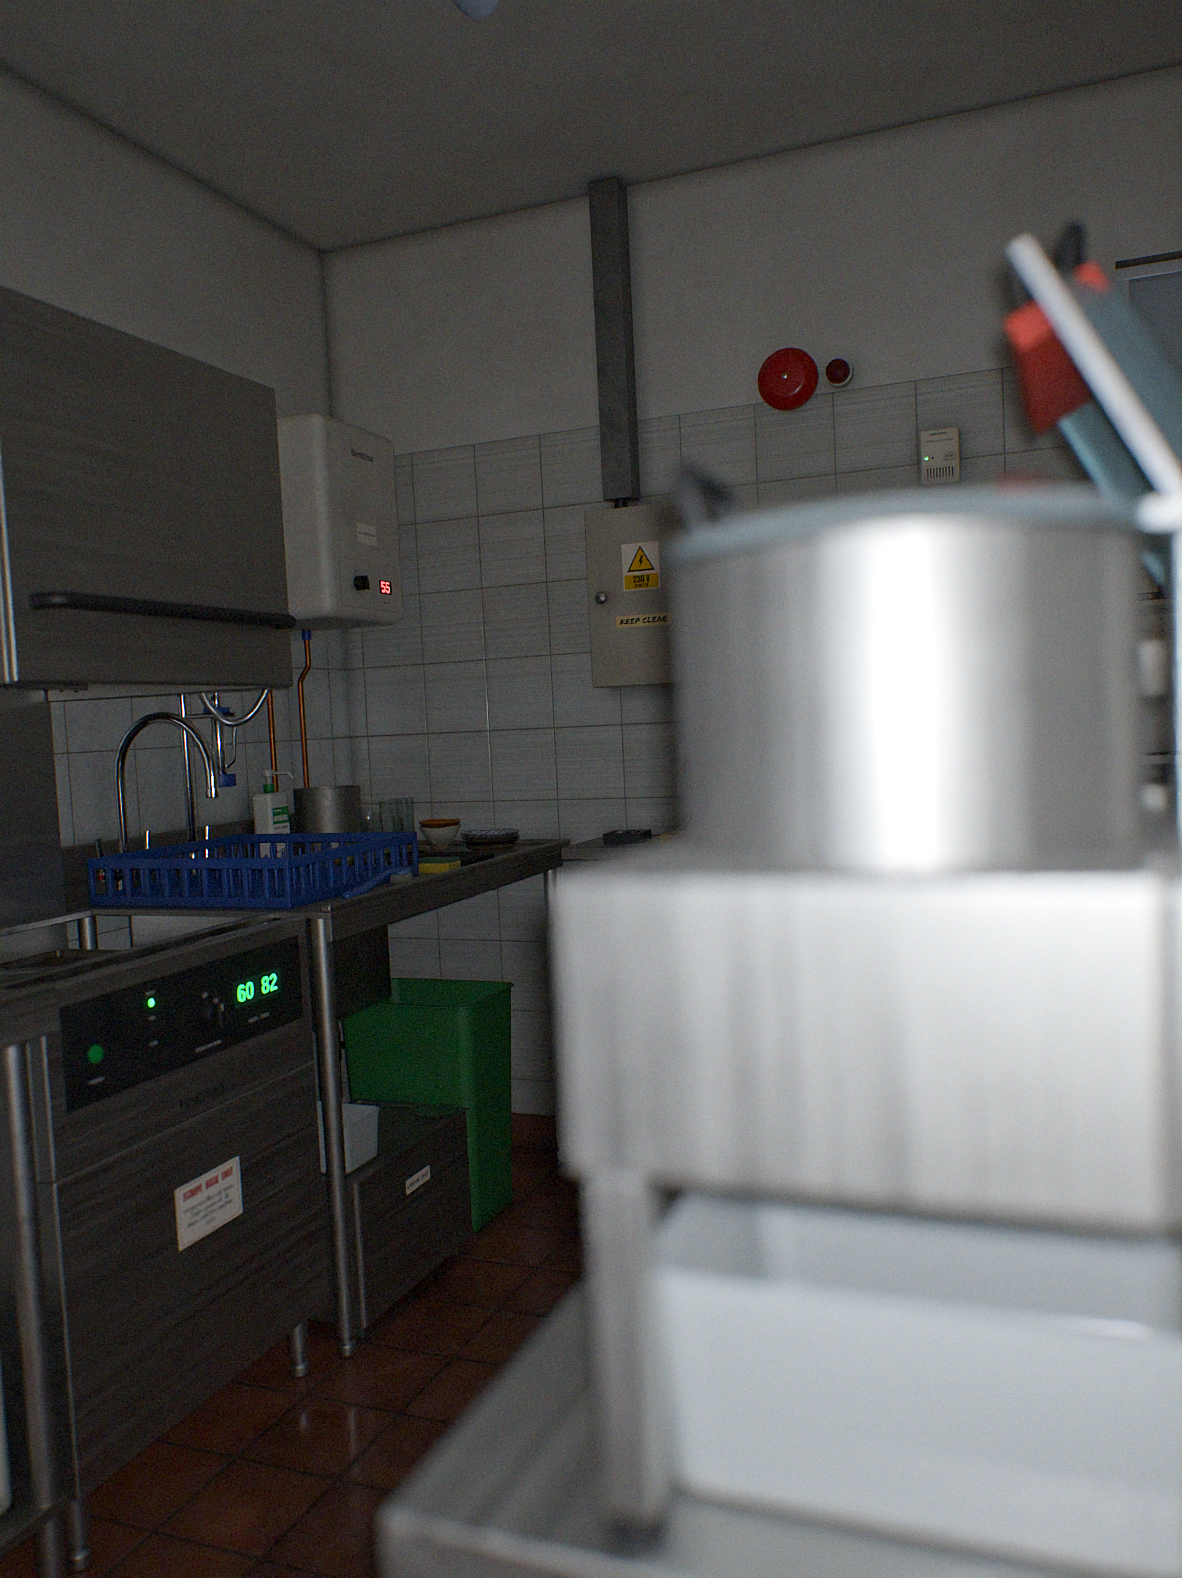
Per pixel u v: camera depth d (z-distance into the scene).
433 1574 0.566
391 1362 2.366
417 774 3.568
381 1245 2.496
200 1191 2.015
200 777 3.014
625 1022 0.521
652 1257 0.543
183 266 2.998
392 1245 2.535
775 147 3.020
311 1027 2.314
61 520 1.767
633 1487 0.539
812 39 2.541
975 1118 0.470
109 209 2.771
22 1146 1.667
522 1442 0.628
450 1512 0.575
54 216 2.621
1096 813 0.526
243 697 3.176
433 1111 2.829
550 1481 0.595
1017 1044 0.462
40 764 2.468
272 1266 2.188
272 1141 2.196
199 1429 2.168
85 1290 1.782
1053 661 0.513
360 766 3.638
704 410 3.173
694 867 0.542
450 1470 0.607
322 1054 2.355
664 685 3.269
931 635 0.507
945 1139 0.475
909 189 2.947
